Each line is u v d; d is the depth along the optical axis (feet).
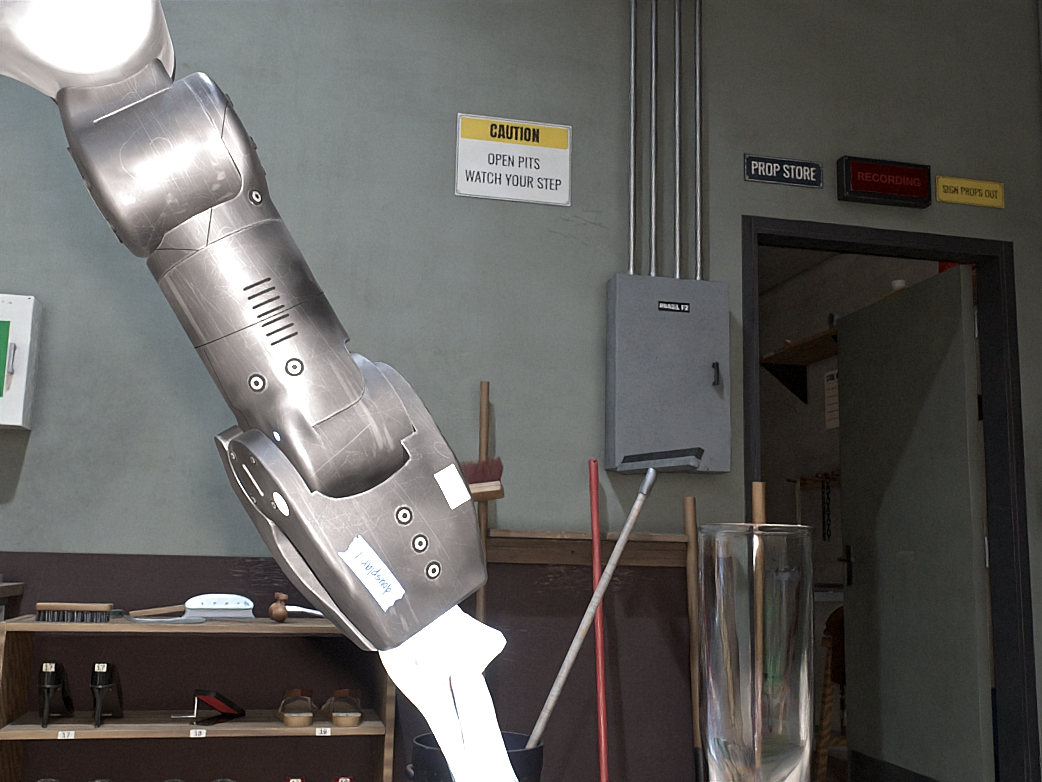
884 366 13.884
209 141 1.551
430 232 10.415
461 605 9.928
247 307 1.547
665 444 10.262
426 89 10.627
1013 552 11.357
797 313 20.719
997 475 11.680
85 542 9.290
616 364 10.275
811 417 19.934
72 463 9.362
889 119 11.801
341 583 1.538
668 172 11.093
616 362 10.279
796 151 11.474
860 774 13.934
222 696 8.543
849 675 14.358
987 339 11.980
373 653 9.685
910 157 11.788
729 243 11.129
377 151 10.417
